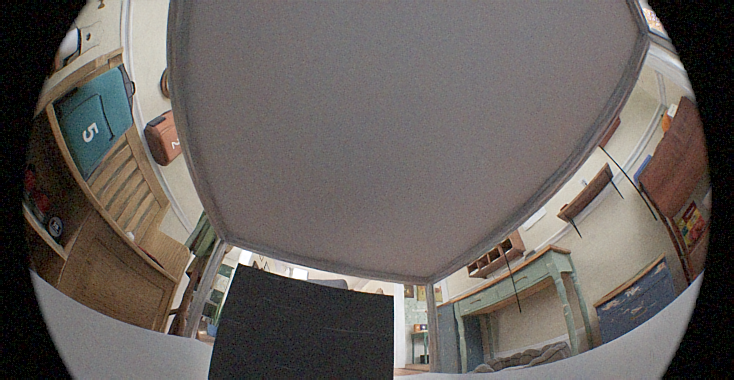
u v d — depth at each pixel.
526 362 0.742
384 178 0.519
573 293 0.747
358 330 0.361
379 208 0.609
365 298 0.417
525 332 1.006
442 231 0.690
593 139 0.292
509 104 0.329
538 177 0.468
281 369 0.256
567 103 0.279
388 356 0.336
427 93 0.344
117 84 0.170
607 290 0.483
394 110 0.379
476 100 0.339
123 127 0.271
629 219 0.433
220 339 0.245
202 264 0.982
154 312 0.415
